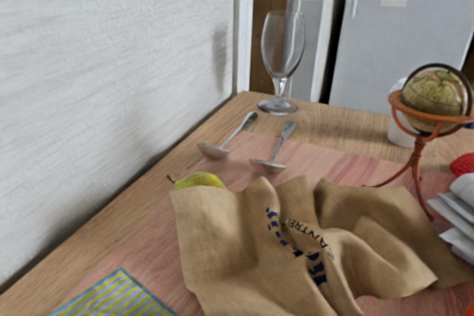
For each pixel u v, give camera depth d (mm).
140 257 389
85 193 458
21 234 382
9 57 327
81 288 354
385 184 486
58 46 372
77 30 390
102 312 331
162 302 341
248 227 411
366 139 635
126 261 384
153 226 431
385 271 328
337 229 361
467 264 390
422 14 1626
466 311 308
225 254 370
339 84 1915
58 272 375
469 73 2044
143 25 489
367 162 564
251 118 685
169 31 548
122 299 343
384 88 1835
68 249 402
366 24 1733
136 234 419
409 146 612
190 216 373
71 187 433
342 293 315
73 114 411
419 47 1690
